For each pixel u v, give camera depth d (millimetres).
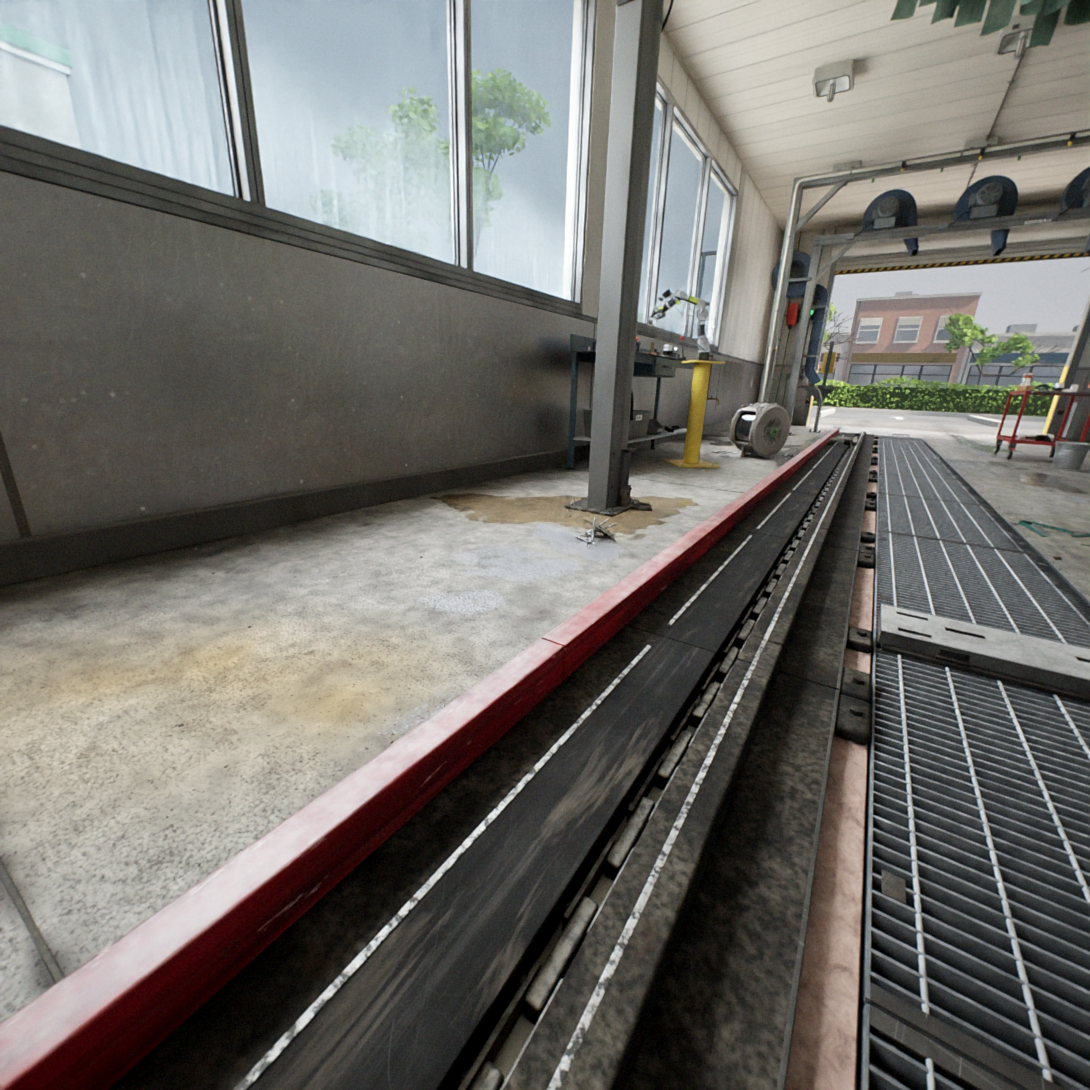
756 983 544
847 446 6254
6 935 591
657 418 5413
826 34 4276
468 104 2706
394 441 2724
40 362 1527
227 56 1793
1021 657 1212
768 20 4139
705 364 4193
